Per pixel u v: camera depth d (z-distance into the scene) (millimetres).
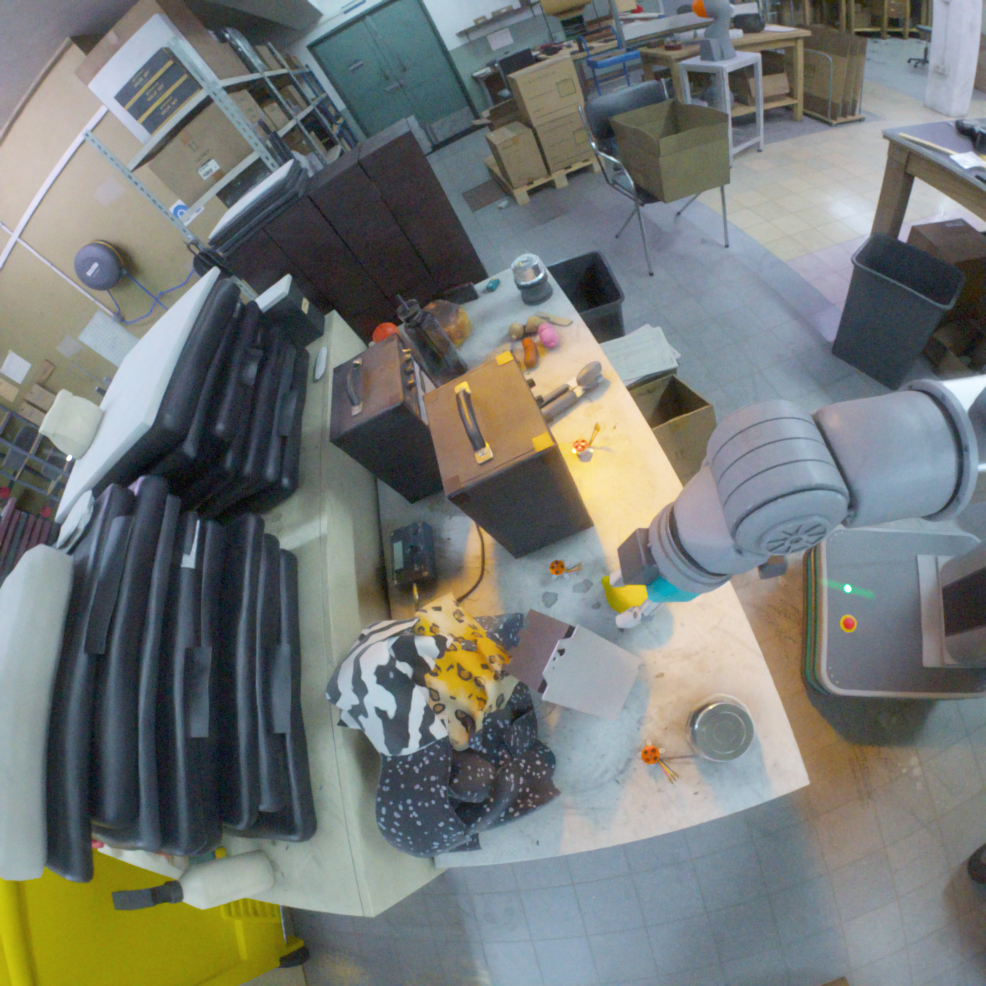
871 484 156
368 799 532
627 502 713
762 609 1197
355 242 1006
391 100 3898
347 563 759
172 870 551
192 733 384
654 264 2030
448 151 4345
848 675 812
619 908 956
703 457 1163
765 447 180
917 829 691
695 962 782
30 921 418
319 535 741
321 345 1063
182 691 406
